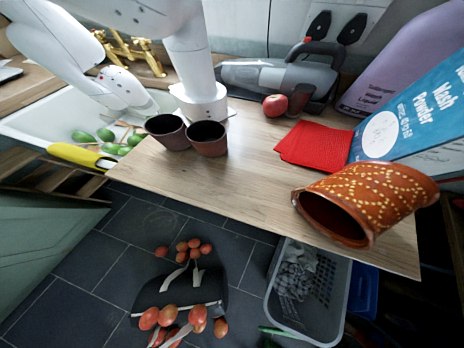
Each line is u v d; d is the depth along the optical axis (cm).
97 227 105.3
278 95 34.1
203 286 72.3
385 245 23.3
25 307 83.3
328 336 61.2
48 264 86.3
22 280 77.8
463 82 16.2
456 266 58.7
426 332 69.2
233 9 33.6
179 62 23.9
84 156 35.6
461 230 63.9
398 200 15.4
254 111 40.1
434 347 65.7
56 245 85.5
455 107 16.0
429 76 20.6
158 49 47.9
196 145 26.0
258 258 95.5
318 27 28.8
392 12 27.0
